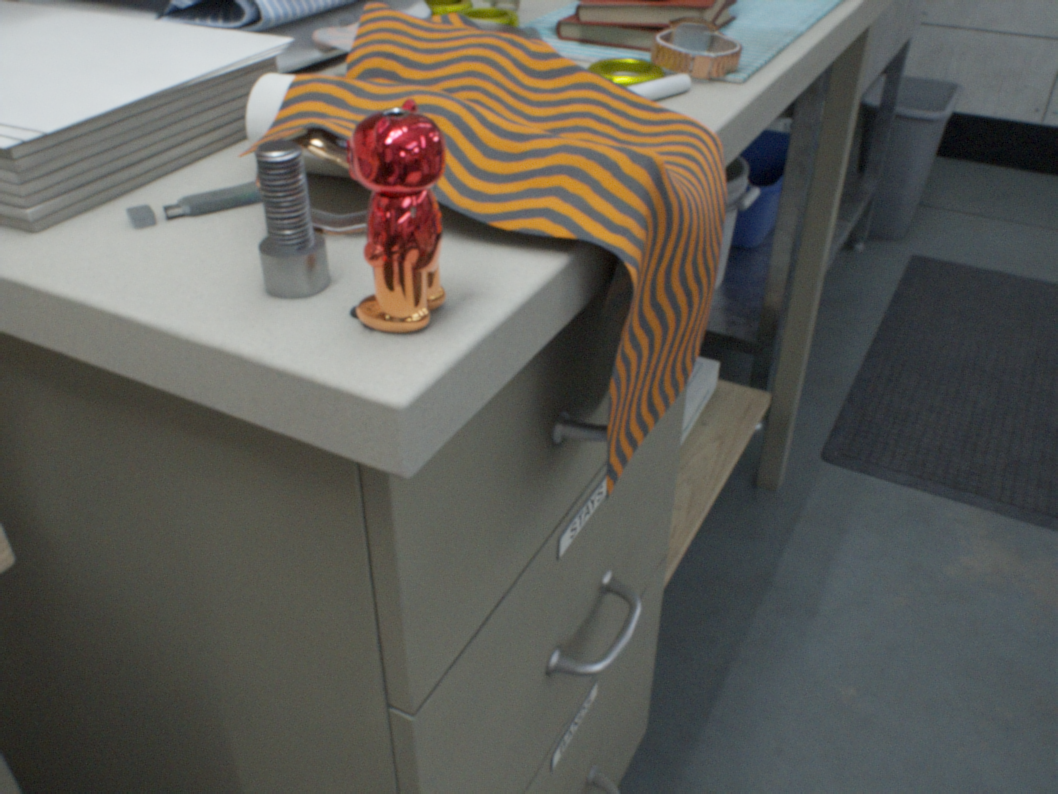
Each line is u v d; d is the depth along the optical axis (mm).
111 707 743
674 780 1206
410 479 453
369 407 367
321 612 519
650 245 503
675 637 1402
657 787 1198
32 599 709
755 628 1417
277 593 532
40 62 566
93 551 618
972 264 2438
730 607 1452
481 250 468
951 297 2276
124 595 629
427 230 379
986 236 2581
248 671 598
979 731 1270
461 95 598
